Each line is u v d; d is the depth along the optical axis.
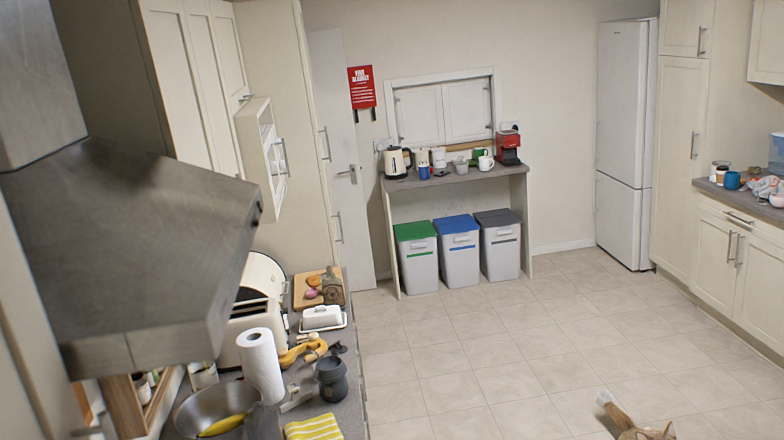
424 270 4.200
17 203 0.705
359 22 3.950
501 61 4.161
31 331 0.570
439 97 4.261
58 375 0.607
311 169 2.532
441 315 3.945
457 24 4.037
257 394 1.658
